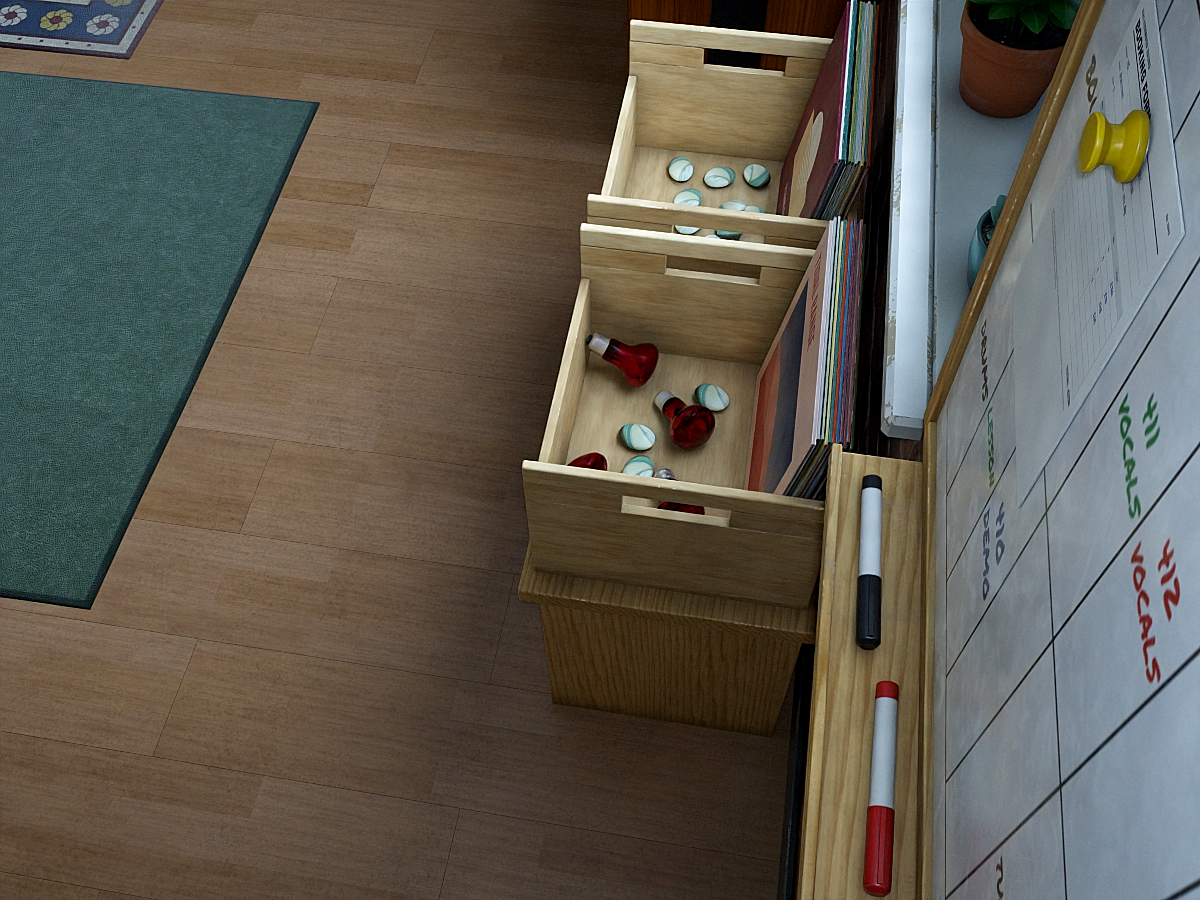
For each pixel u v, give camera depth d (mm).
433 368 2161
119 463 2045
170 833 1693
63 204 2403
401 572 1925
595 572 1428
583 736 1766
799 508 1227
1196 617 373
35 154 2487
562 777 1732
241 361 2175
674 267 1555
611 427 1558
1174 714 380
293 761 1750
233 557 1945
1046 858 488
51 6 2771
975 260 1030
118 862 1671
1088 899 434
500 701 1799
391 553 1945
